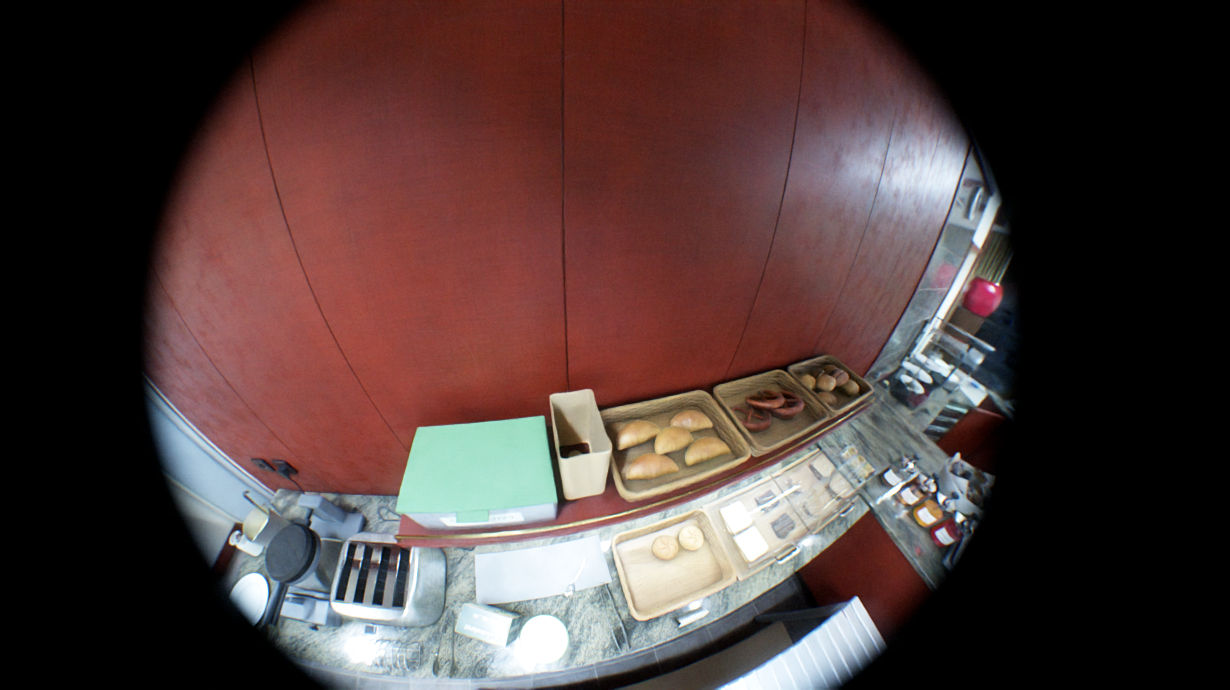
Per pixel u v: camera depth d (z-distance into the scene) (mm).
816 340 805
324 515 562
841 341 882
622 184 395
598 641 449
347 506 697
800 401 649
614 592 571
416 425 596
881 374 1333
